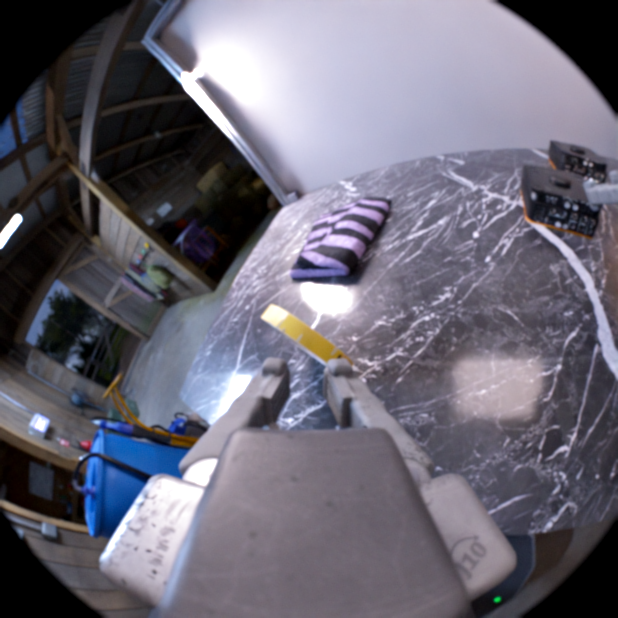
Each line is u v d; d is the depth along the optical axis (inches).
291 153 23.04
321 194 25.40
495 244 8.63
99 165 74.84
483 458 4.72
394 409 7.77
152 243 80.76
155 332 152.53
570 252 5.22
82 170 38.39
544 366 4.76
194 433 37.63
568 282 5.01
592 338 3.39
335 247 13.91
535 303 6.02
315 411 9.63
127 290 134.37
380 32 6.19
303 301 14.65
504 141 11.07
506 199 9.34
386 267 12.29
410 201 14.73
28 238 46.05
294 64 11.43
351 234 13.92
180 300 147.90
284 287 16.92
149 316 152.90
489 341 6.83
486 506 3.55
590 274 4.06
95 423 21.84
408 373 8.30
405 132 16.24
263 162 24.62
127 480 15.40
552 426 3.50
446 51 5.65
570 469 2.05
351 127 17.82
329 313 12.73
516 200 8.77
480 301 7.89
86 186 47.53
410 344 8.96
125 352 222.93
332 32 7.23
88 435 60.16
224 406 13.08
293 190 28.88
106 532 8.10
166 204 151.85
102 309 114.09
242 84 14.01
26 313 51.89
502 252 8.16
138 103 48.80
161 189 144.27
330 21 5.95
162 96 58.75
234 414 3.34
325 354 7.03
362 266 13.46
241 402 3.70
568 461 2.29
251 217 167.07
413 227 12.91
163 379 93.06
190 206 174.72
